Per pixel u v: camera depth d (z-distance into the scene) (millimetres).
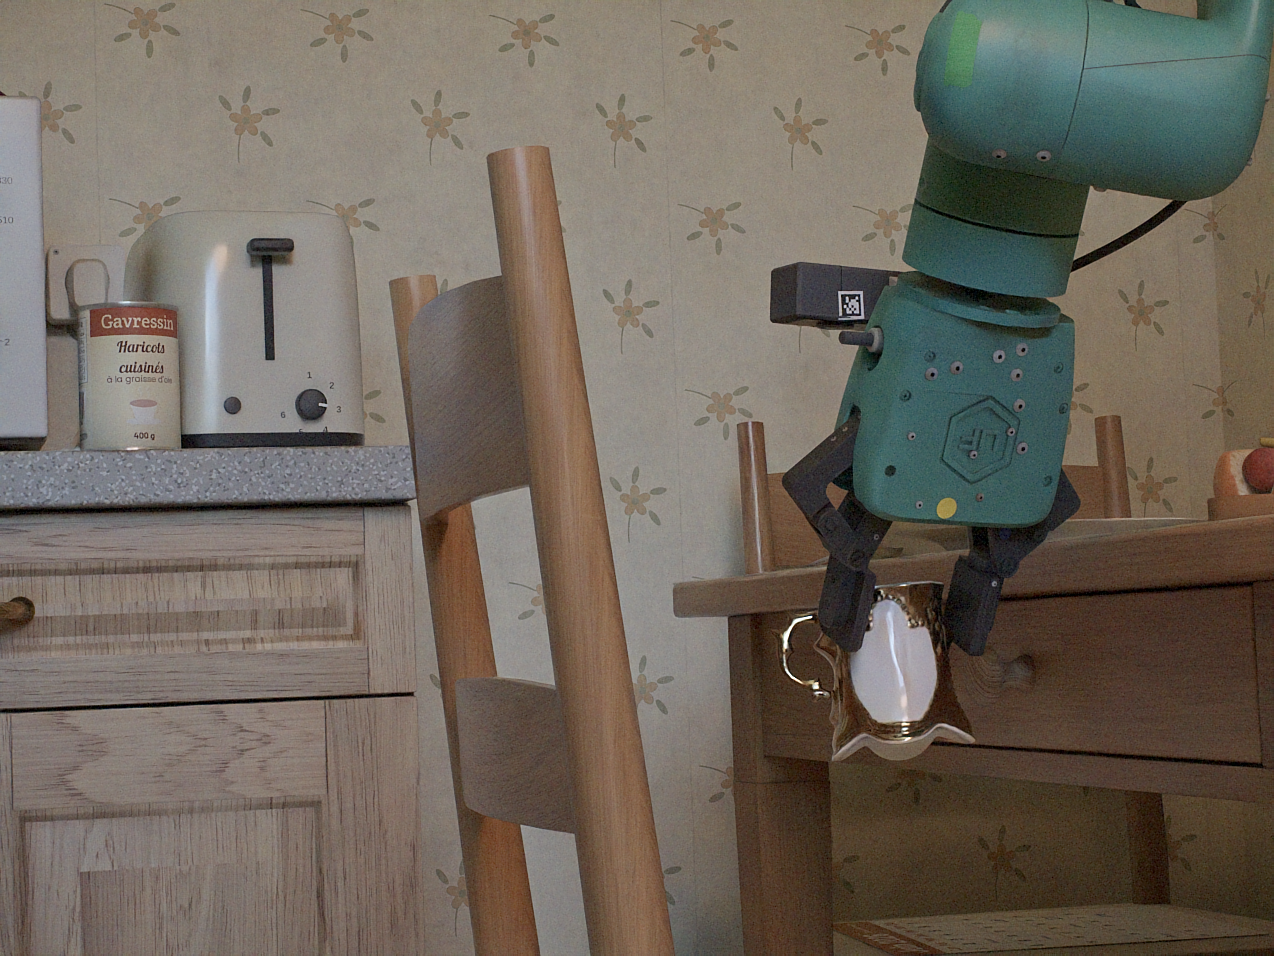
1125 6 1080
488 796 1140
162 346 1943
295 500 1933
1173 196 1087
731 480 2494
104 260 2309
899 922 2233
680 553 2475
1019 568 1335
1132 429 2611
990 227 1152
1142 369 2619
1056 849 2556
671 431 2481
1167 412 2623
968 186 1148
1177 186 1077
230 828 1937
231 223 2016
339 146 2414
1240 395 2604
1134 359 2617
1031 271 1155
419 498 1267
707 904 2457
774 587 1707
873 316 1190
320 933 1949
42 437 1939
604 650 991
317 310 2026
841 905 2493
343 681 1961
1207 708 1233
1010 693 1450
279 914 1939
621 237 2482
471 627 1323
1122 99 1055
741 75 2526
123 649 1921
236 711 1938
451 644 1322
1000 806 2544
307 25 2414
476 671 1322
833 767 2500
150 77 2372
